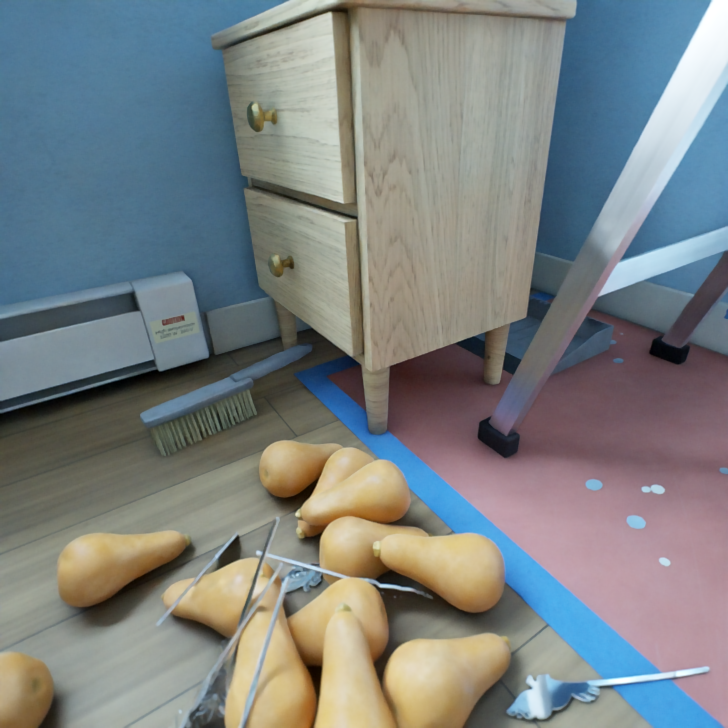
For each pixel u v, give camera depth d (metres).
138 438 0.700
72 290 0.757
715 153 0.787
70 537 0.541
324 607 0.392
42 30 0.621
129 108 0.704
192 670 0.408
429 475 0.608
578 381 0.793
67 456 0.669
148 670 0.409
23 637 0.439
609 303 1.015
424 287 0.597
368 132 0.474
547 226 1.104
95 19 0.645
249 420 0.729
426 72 0.483
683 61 0.356
